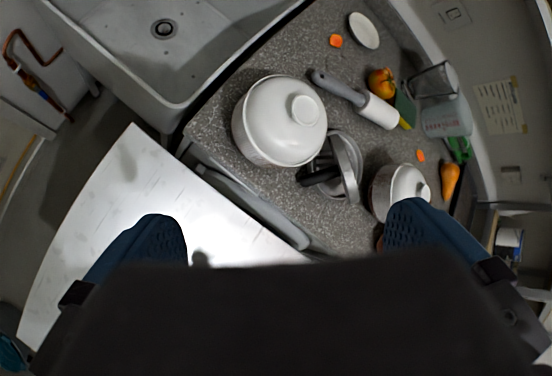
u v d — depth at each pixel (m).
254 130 0.276
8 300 0.652
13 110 0.449
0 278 0.643
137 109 0.541
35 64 0.449
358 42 0.482
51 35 0.433
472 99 0.562
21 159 0.754
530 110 0.417
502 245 0.716
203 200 0.447
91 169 0.952
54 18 0.264
